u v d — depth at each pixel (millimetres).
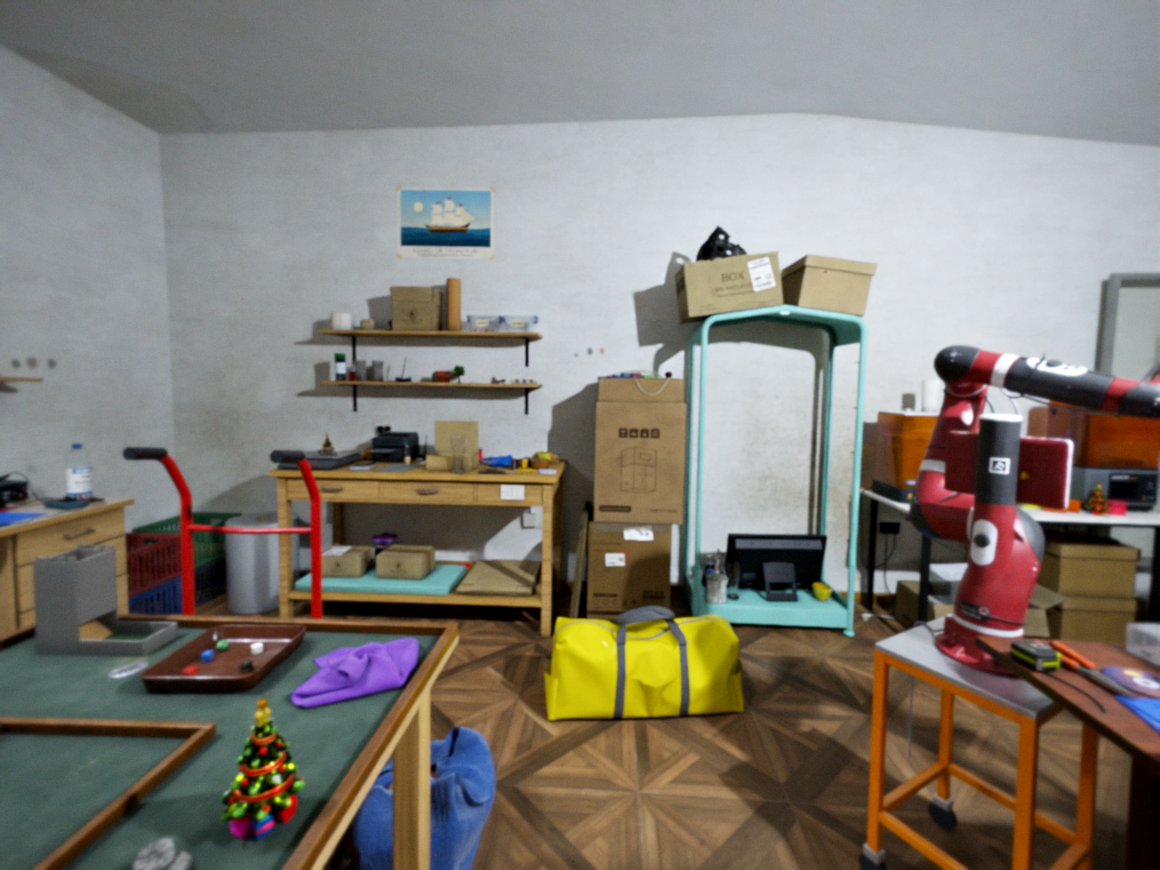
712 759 1883
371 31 2369
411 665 1018
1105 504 2583
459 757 1545
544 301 3257
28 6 2248
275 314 3354
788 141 3116
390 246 3284
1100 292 3085
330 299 3328
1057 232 3074
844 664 2545
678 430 2819
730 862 1486
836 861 1499
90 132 2899
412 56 2543
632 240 3203
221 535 3254
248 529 1388
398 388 3345
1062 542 2815
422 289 3075
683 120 3139
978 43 2398
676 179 3164
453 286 3121
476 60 2575
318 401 3379
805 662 2555
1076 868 1298
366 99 2915
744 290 2744
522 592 2797
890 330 3160
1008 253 3095
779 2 2220
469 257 3260
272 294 3346
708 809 1665
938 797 1621
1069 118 2855
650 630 2244
